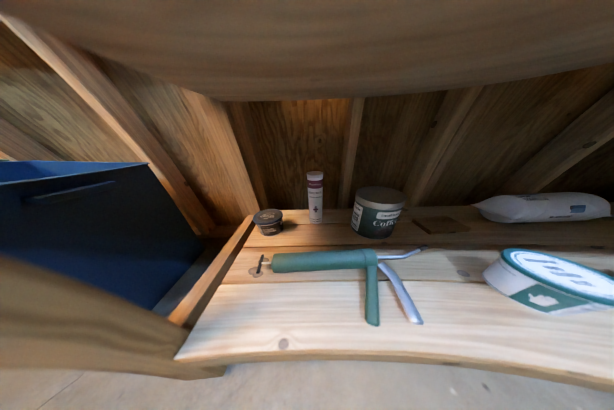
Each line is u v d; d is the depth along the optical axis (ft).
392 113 1.832
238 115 1.597
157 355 0.782
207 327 0.955
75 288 0.537
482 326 0.941
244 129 1.678
